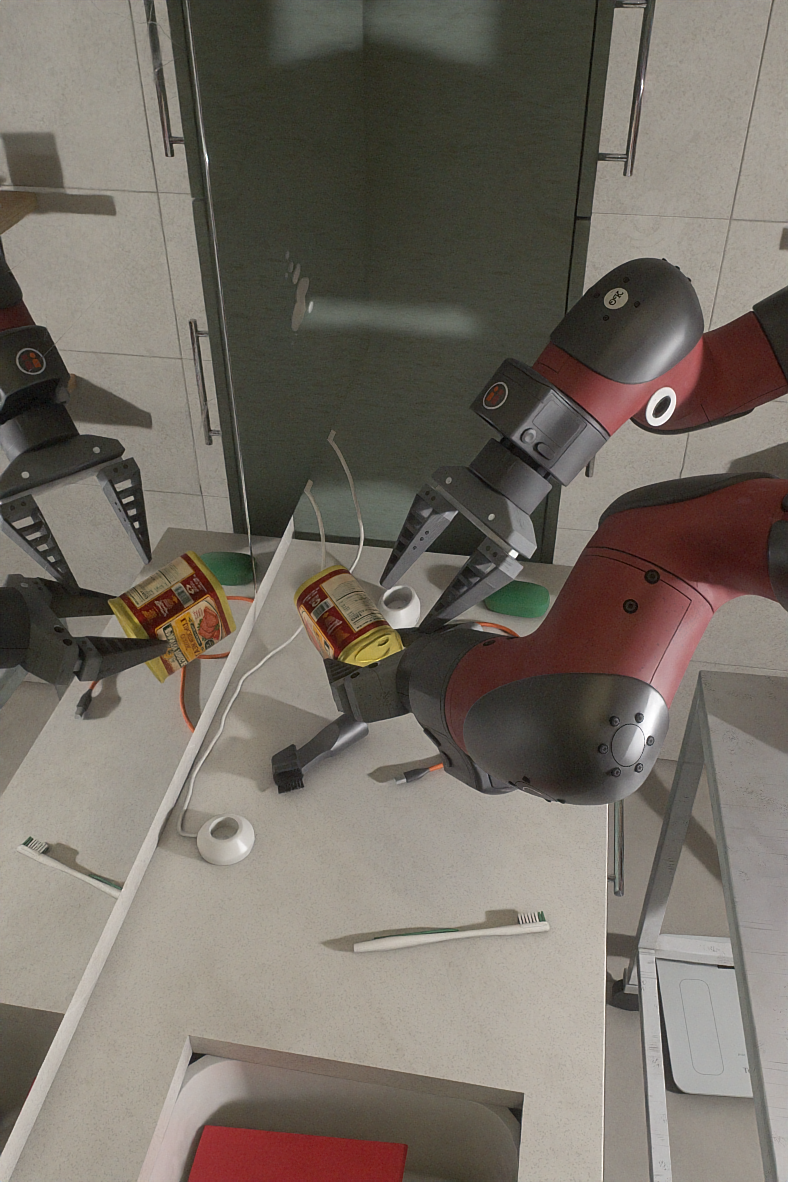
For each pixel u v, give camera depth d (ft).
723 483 1.824
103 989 3.105
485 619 4.478
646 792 7.338
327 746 3.783
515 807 3.647
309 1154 2.919
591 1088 2.854
